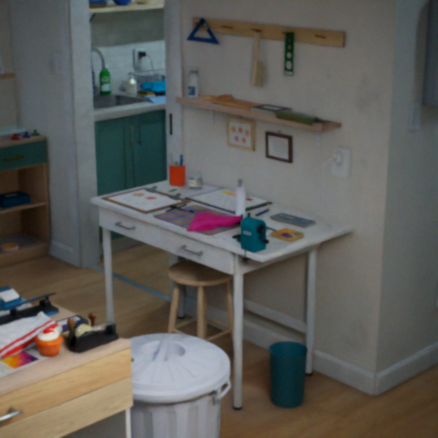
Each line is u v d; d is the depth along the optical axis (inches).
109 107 216.72
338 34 144.38
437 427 145.99
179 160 179.76
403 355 159.92
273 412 150.69
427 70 144.28
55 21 201.52
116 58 238.20
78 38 199.56
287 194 161.08
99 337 105.24
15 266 216.33
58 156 212.49
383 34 138.91
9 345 103.83
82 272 212.40
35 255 221.68
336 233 147.84
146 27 242.58
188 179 171.53
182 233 149.24
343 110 147.78
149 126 222.31
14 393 97.05
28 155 211.56
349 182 150.14
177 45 172.81
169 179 174.83
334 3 144.42
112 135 215.23
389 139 142.51
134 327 183.00
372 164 145.86
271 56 156.72
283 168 160.42
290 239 142.91
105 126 212.95
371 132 144.62
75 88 201.99
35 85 213.08
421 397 155.33
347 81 145.90
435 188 154.73
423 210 153.74
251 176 166.76
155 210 158.68
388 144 142.70
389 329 154.93
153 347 125.85
